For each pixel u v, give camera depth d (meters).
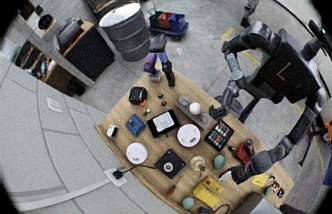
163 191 0.548
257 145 0.541
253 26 0.284
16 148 0.082
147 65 0.540
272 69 0.338
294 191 0.836
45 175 0.138
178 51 1.833
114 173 0.393
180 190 0.540
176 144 0.609
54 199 0.108
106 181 0.335
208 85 1.619
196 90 0.671
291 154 1.118
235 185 0.502
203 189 0.464
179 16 1.669
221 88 1.585
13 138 0.083
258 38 0.283
